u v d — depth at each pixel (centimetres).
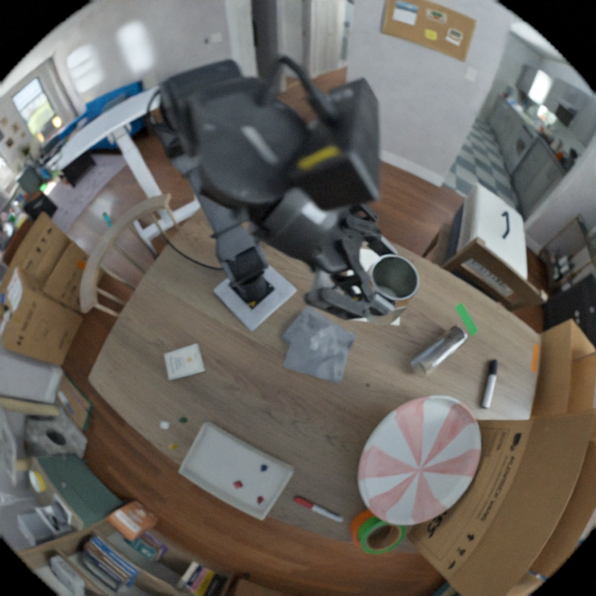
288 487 43.5
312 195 9.5
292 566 82.1
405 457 36.2
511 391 48.3
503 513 17.7
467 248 64.2
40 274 107.4
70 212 183.0
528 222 145.0
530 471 18.5
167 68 146.2
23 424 78.1
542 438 20.1
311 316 55.2
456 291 59.5
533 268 150.5
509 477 22.7
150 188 116.5
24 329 83.4
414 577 69.4
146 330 56.4
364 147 7.9
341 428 48.3
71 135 189.0
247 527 93.5
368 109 9.5
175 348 54.8
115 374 52.0
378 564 79.3
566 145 95.9
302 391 51.4
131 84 158.9
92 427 109.6
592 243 75.3
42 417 98.9
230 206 16.4
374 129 9.6
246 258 44.1
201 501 98.6
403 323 56.5
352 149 7.1
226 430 48.2
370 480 35.0
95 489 77.7
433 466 34.9
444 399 38.4
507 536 12.7
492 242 68.4
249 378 52.4
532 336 53.8
